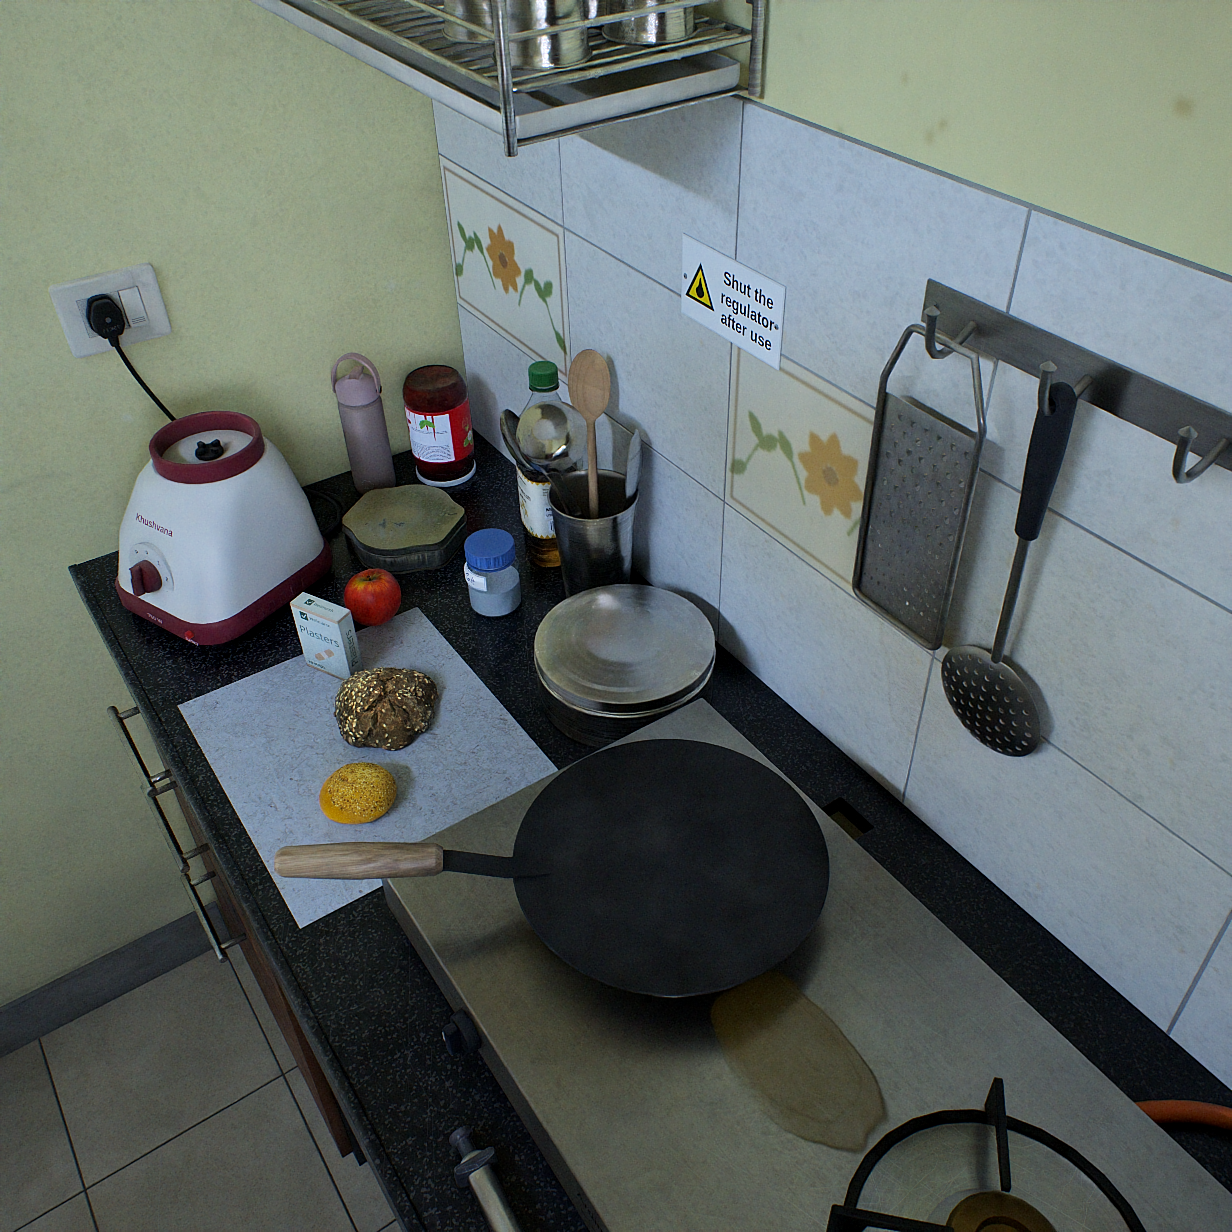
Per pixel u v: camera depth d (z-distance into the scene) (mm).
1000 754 994
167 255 1347
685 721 1130
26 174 1225
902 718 1093
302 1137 1744
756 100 942
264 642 1362
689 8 884
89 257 1301
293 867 894
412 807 1160
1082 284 749
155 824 1792
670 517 1320
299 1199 1676
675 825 976
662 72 957
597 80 944
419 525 1466
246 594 1335
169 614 1335
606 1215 780
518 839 964
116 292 1329
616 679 1183
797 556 1138
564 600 1291
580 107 855
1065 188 736
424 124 1437
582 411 1307
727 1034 877
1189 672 796
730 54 947
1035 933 1034
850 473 1017
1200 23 632
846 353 962
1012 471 859
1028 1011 886
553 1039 877
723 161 1001
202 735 1245
